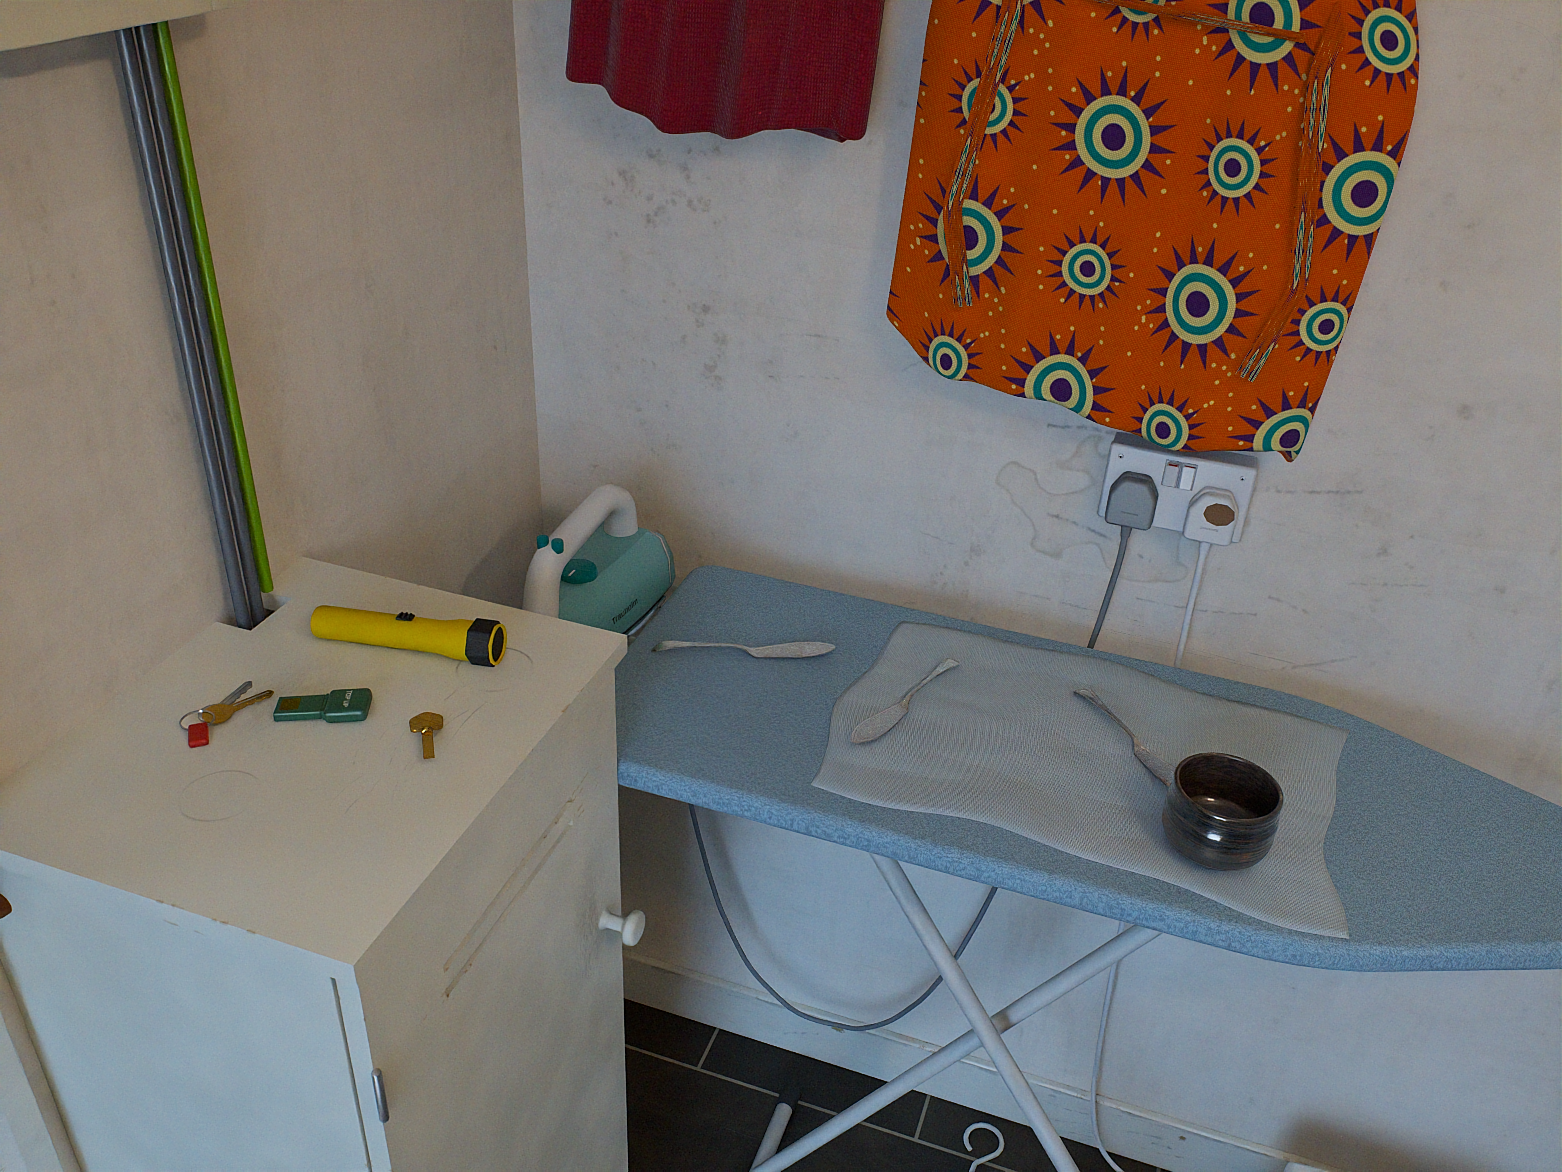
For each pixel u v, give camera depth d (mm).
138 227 952
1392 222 1190
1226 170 1146
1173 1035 1755
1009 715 1297
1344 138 1109
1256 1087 1753
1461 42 1106
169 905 849
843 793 1185
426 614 1149
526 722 1028
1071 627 1502
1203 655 1465
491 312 1448
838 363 1436
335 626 1092
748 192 1374
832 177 1337
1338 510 1335
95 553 979
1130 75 1134
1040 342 1274
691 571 1503
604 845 1217
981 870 1126
